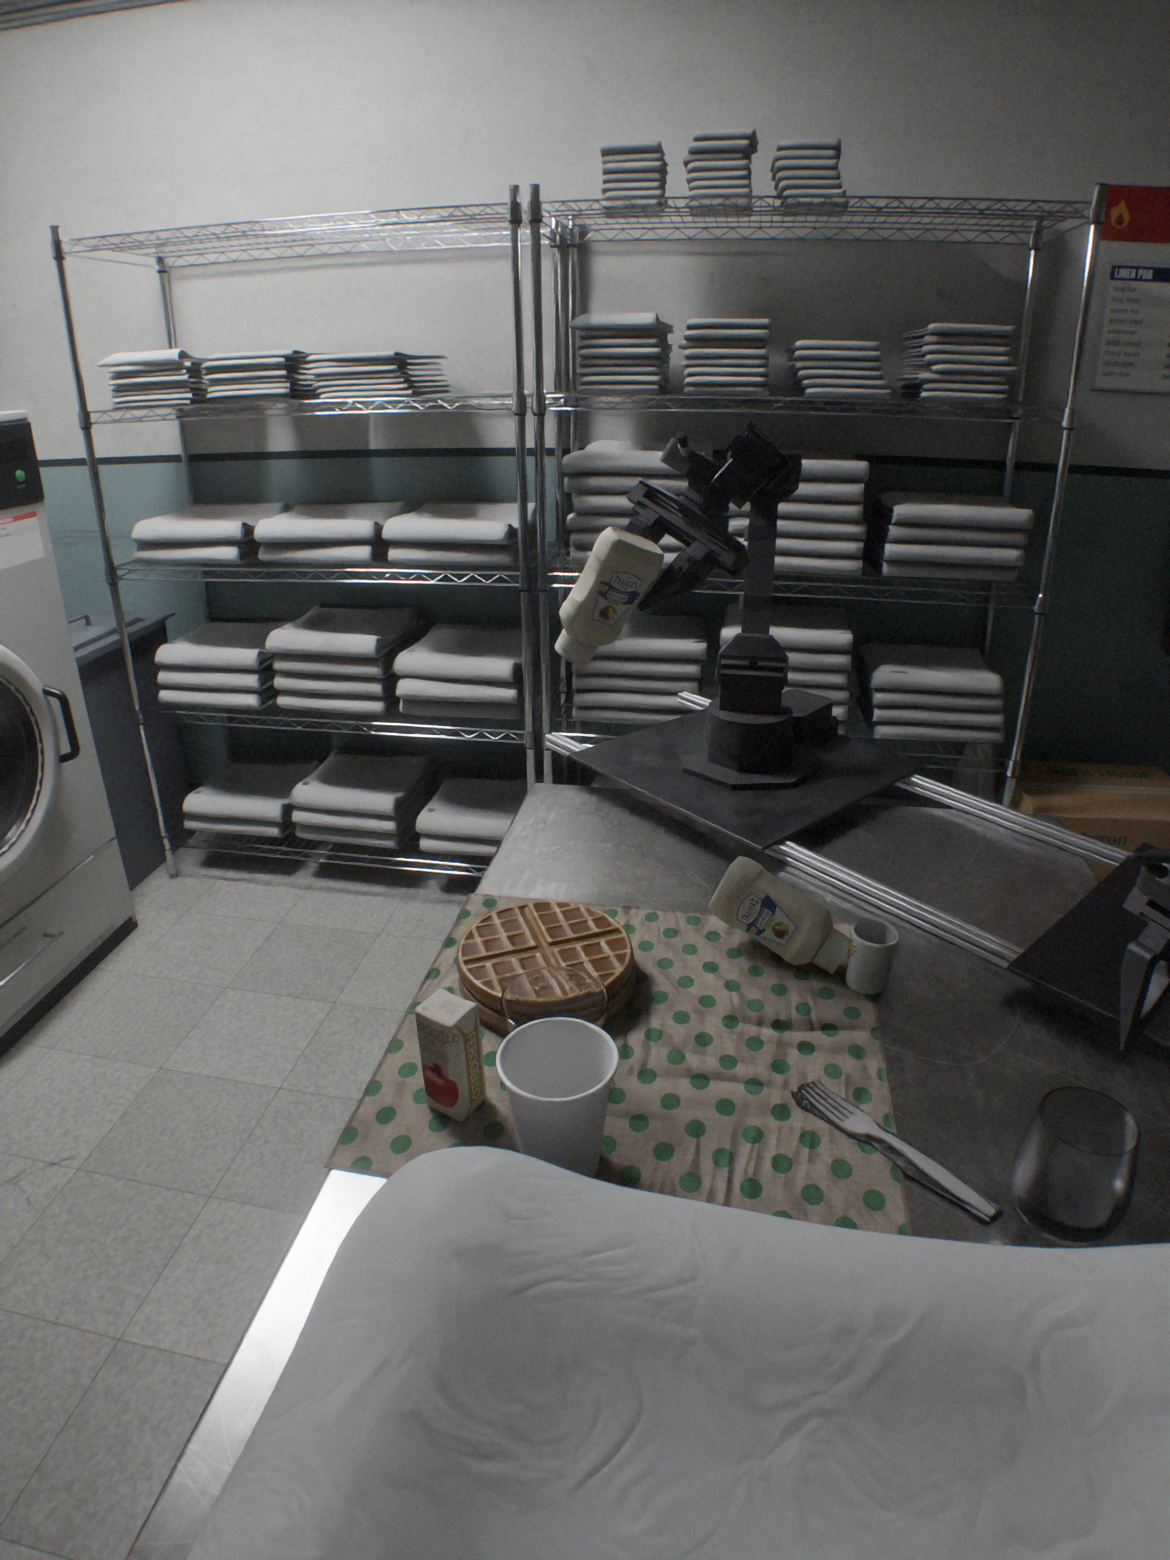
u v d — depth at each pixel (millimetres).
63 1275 1481
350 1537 373
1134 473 2290
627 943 905
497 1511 405
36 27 2262
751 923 930
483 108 2198
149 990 2236
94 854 2299
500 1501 409
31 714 1999
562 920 943
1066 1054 795
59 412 2702
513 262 1911
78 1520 1127
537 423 2041
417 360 2481
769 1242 523
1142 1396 421
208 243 2434
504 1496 412
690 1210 552
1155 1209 634
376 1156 698
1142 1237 612
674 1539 402
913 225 2153
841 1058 800
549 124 2192
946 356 1906
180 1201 1643
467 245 2312
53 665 2108
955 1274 496
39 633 2053
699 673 2299
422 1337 456
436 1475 408
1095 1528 387
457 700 2398
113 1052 2020
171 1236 1569
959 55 1988
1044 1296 477
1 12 2244
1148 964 598
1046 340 2204
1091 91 1969
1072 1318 462
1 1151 1732
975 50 1978
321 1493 386
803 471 2064
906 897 1011
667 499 964
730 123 2128
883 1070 784
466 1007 712
